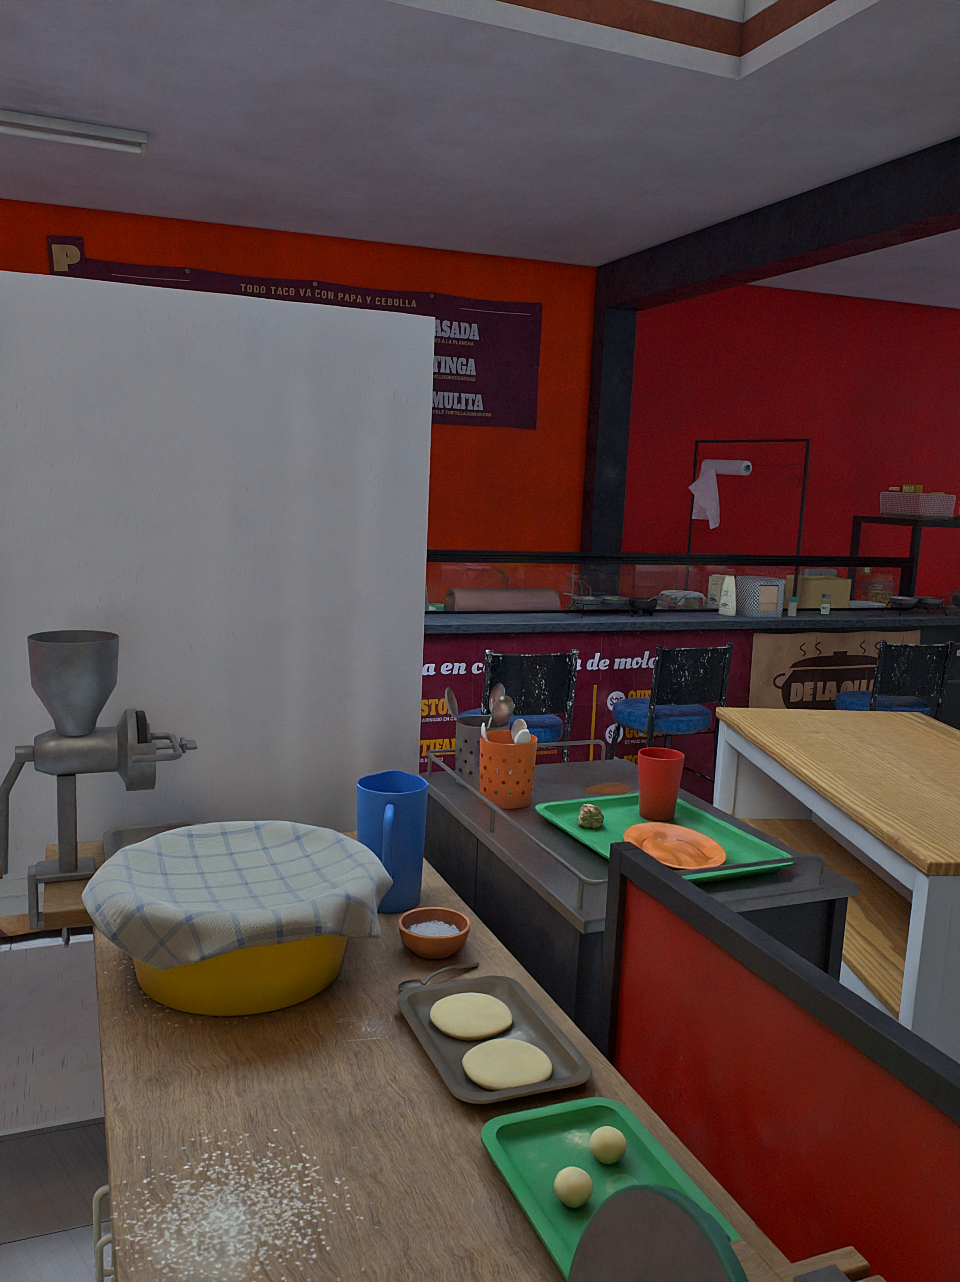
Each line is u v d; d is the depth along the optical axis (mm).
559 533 5836
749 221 4390
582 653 3904
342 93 3227
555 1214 965
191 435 1890
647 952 1282
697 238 4749
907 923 2358
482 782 1853
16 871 1907
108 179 4331
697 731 3692
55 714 1571
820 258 4156
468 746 1940
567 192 4218
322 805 2105
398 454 2042
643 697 4037
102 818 1936
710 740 4190
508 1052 1211
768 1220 1067
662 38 2872
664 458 5959
